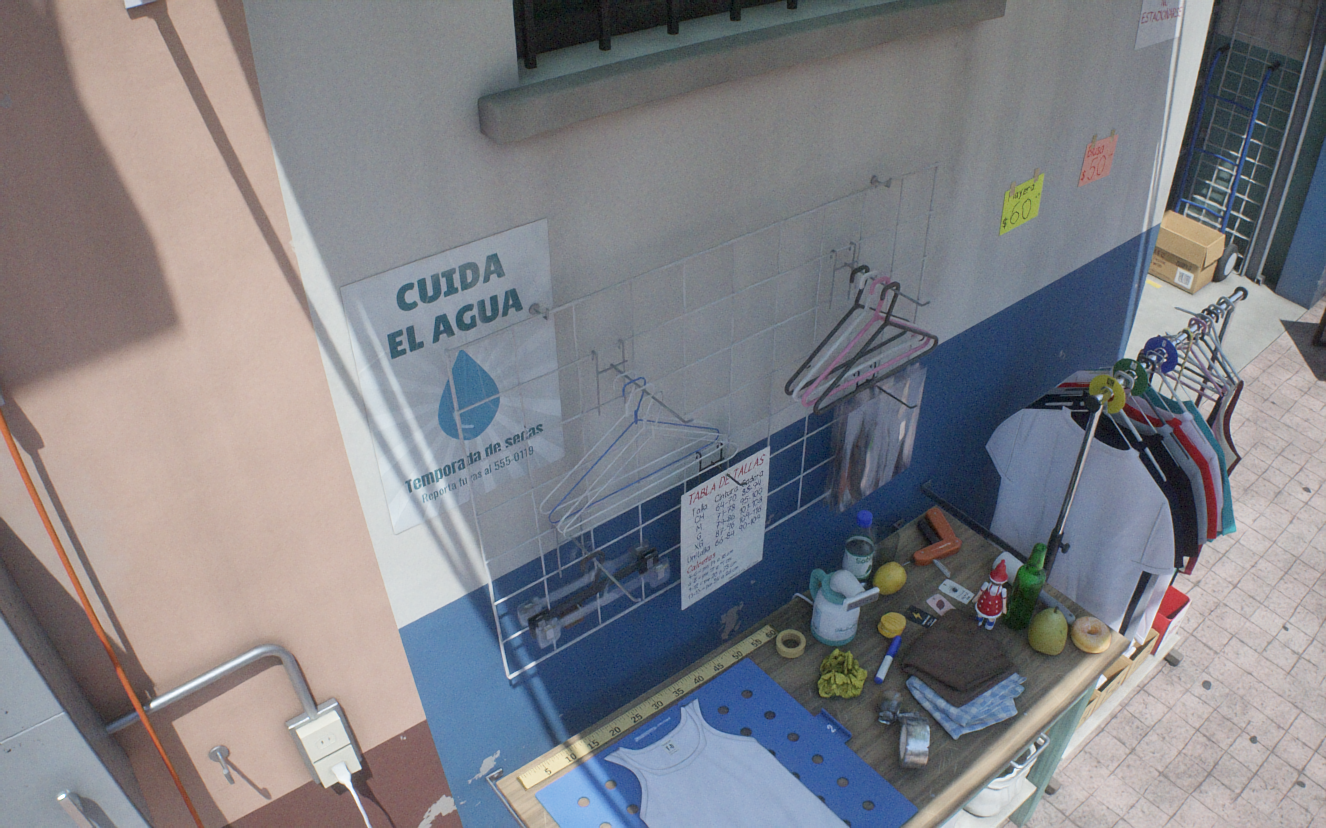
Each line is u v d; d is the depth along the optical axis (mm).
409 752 1693
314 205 1103
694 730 1808
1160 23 2123
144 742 1303
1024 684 1873
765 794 1691
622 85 1232
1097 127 2154
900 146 1727
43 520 1019
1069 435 2064
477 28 1121
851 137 1632
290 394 1204
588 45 1331
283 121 1029
